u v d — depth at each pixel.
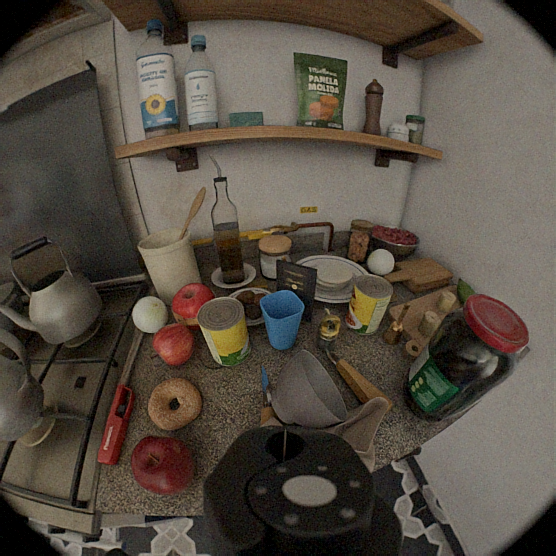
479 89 0.277
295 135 0.363
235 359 0.330
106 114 0.321
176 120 0.327
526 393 0.277
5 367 0.149
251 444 0.082
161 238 0.472
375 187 0.626
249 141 0.451
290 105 0.435
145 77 0.246
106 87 0.283
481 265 0.426
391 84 0.428
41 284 0.319
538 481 0.167
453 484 0.428
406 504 0.536
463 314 0.174
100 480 0.149
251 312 0.408
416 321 0.388
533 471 0.191
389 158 0.534
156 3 0.169
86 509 0.115
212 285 0.539
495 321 0.148
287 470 0.060
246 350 0.343
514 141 0.255
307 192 0.590
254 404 0.280
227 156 0.480
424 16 0.190
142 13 0.183
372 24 0.265
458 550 0.271
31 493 0.087
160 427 0.226
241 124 0.342
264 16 0.269
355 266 0.570
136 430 0.223
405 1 0.166
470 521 0.297
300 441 0.097
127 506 0.132
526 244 0.292
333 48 0.353
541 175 0.222
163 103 0.289
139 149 0.302
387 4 0.188
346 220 0.675
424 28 0.227
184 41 0.277
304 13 0.257
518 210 0.297
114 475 0.161
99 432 0.215
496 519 0.219
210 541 0.449
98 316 0.393
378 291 0.351
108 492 0.139
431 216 0.578
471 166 0.390
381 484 0.643
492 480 0.293
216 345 0.302
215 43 0.302
